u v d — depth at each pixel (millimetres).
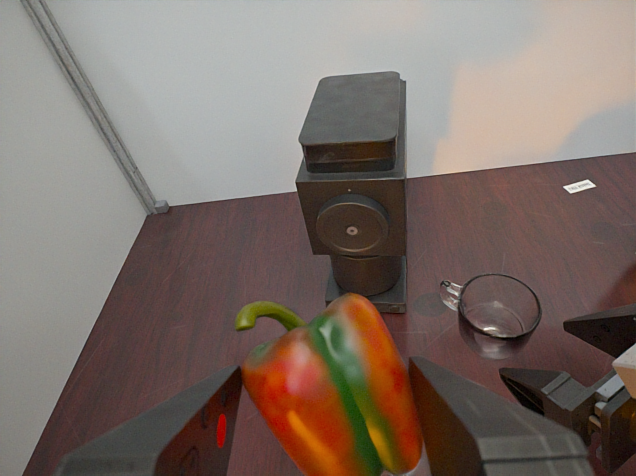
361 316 185
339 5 523
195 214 733
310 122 396
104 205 631
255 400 177
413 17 533
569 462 95
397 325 505
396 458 174
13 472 428
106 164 646
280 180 720
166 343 538
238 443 430
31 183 494
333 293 527
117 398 490
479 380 440
